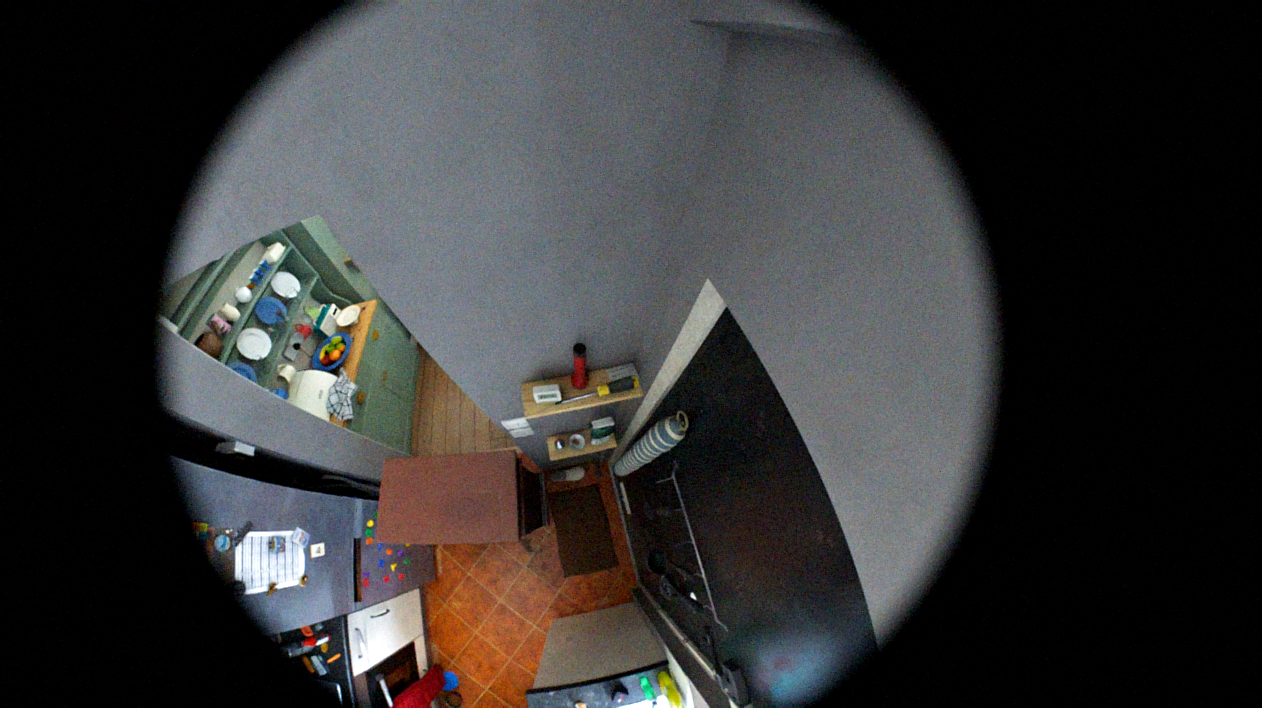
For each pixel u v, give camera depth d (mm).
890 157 97
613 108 221
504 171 255
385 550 1167
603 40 167
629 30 161
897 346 122
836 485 175
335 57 124
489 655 1284
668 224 356
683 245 366
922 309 103
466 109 196
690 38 168
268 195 188
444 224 289
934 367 100
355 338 1657
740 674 397
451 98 185
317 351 1508
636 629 1105
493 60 167
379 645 879
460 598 1487
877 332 135
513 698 1123
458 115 199
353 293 1780
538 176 268
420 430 2163
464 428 2186
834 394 176
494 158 241
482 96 190
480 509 1005
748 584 411
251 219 197
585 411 962
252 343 1063
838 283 159
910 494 112
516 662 1269
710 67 191
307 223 1273
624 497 1647
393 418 1886
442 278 354
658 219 346
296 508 743
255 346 1076
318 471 1075
